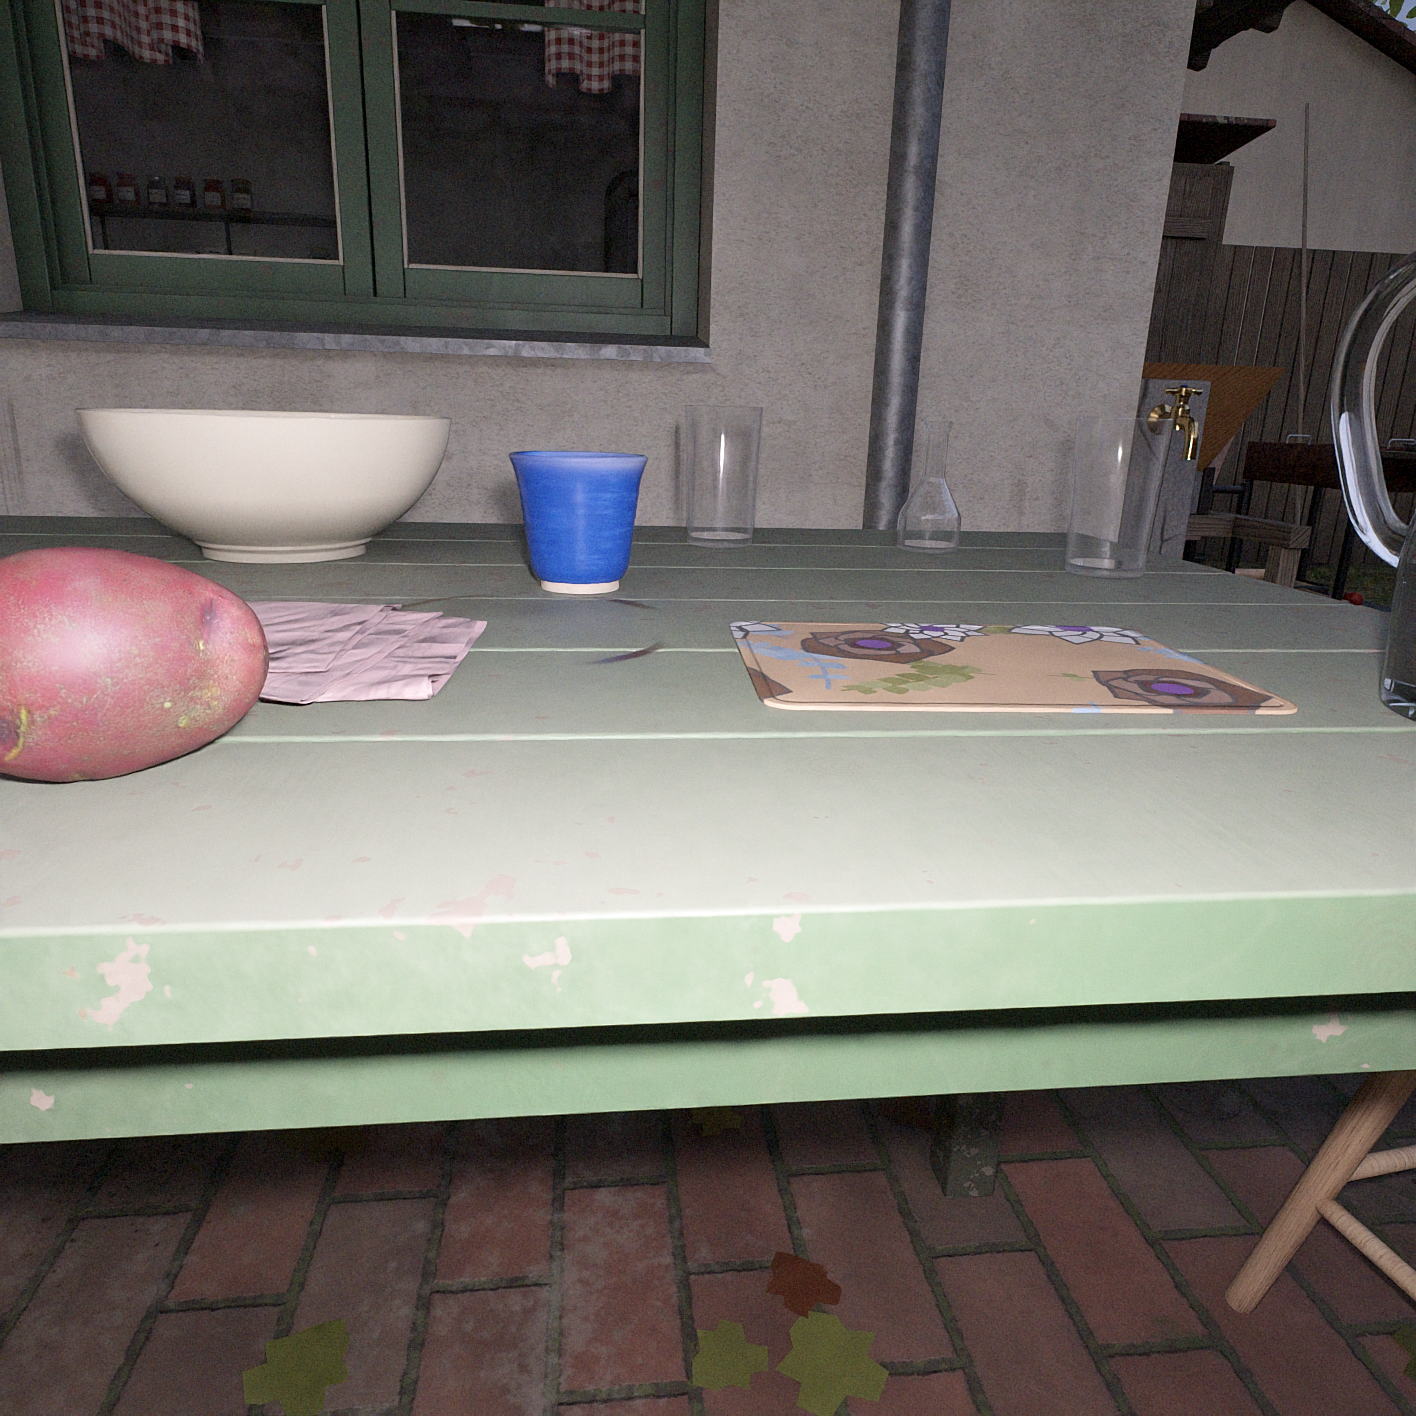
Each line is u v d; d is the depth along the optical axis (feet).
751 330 5.694
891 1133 4.110
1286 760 1.161
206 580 0.992
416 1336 3.156
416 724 1.194
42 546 2.462
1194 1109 4.309
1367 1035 1.169
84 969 0.729
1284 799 1.039
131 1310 3.215
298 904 0.763
